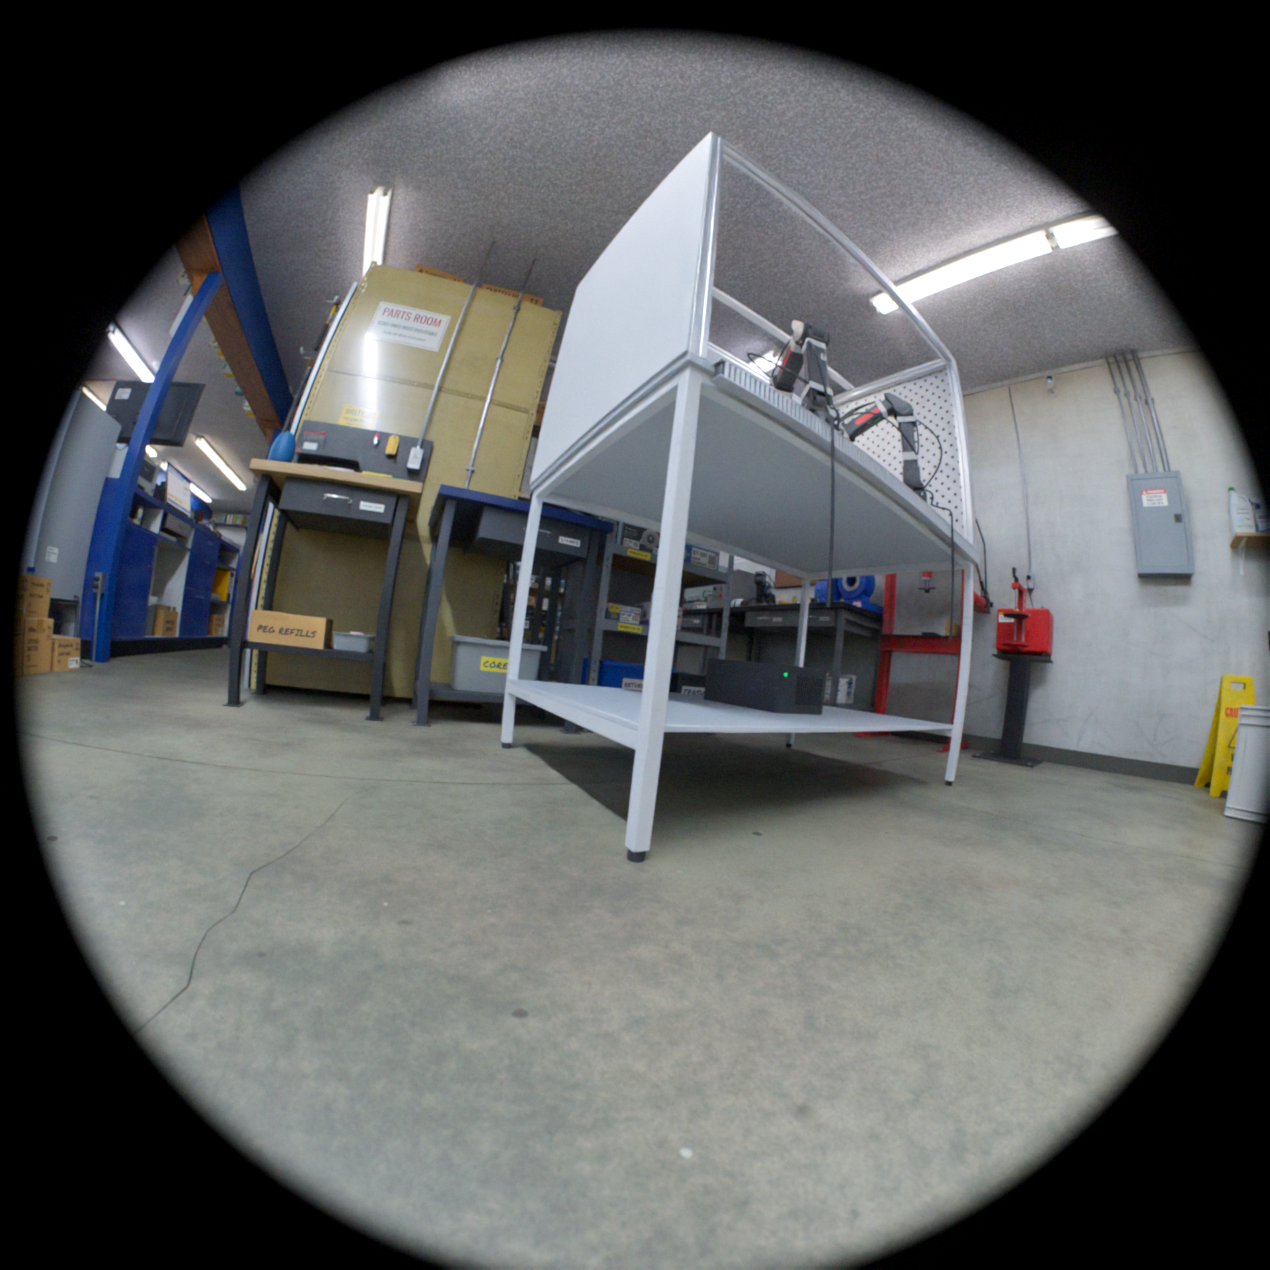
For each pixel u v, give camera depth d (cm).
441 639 205.4
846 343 252.7
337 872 46.9
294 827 54.7
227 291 140.0
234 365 216.7
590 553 187.5
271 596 151.7
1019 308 160.1
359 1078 19.2
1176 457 130.7
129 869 26.9
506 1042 27.6
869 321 223.5
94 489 105.4
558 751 149.0
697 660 537.6
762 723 92.8
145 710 82.7
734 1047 29.7
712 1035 31.3
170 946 21.4
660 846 77.8
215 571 301.6
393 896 45.7
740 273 207.3
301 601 167.7
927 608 299.1
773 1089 24.5
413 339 178.6
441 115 90.9
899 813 106.7
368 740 118.5
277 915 33.8
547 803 93.9
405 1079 20.7
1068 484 200.6
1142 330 117.0
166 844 35.4
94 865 23.3
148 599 173.7
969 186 98.2
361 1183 11.0
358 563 181.1
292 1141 11.6
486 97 85.8
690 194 72.7
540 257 203.2
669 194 82.9
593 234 184.6
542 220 172.1
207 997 19.0
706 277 69.3
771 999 36.6
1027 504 228.5
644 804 69.6
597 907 53.6
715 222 69.4
